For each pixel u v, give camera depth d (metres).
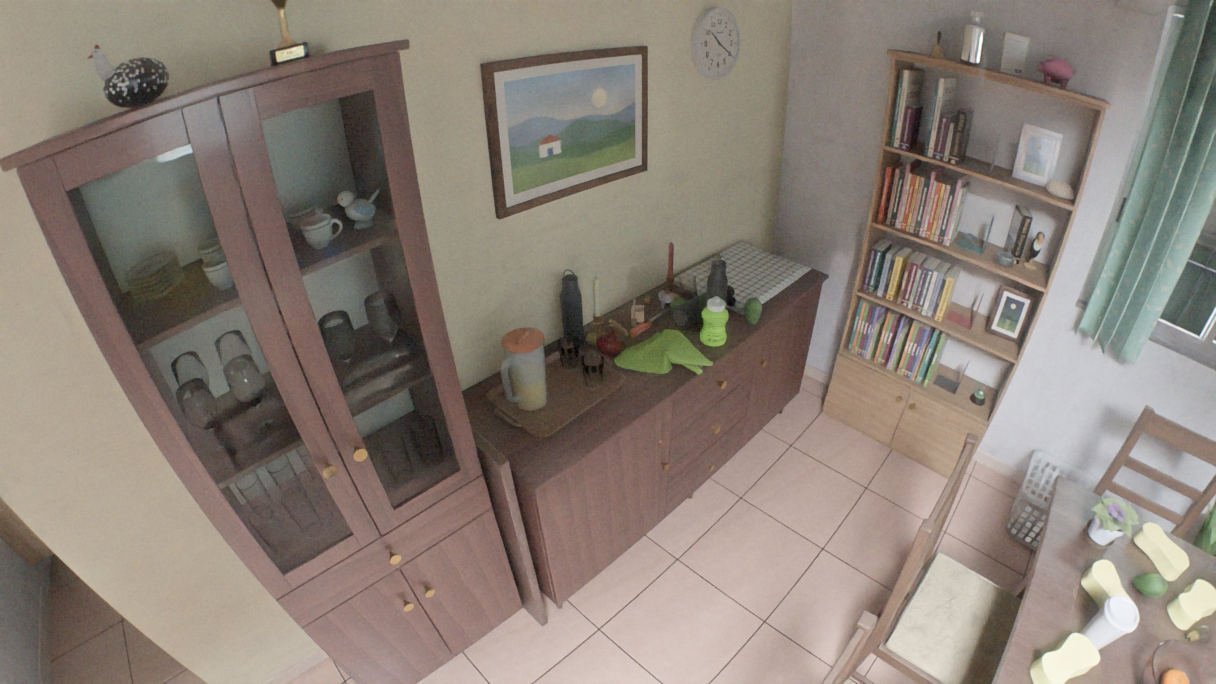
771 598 1.841
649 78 1.672
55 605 1.560
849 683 1.514
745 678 1.582
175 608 1.121
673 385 1.645
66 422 0.801
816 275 2.224
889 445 2.437
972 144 1.781
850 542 2.016
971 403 2.040
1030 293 1.829
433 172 1.287
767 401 2.316
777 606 1.811
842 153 2.255
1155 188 1.267
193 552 1.130
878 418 2.356
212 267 0.758
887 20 1.802
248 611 1.318
